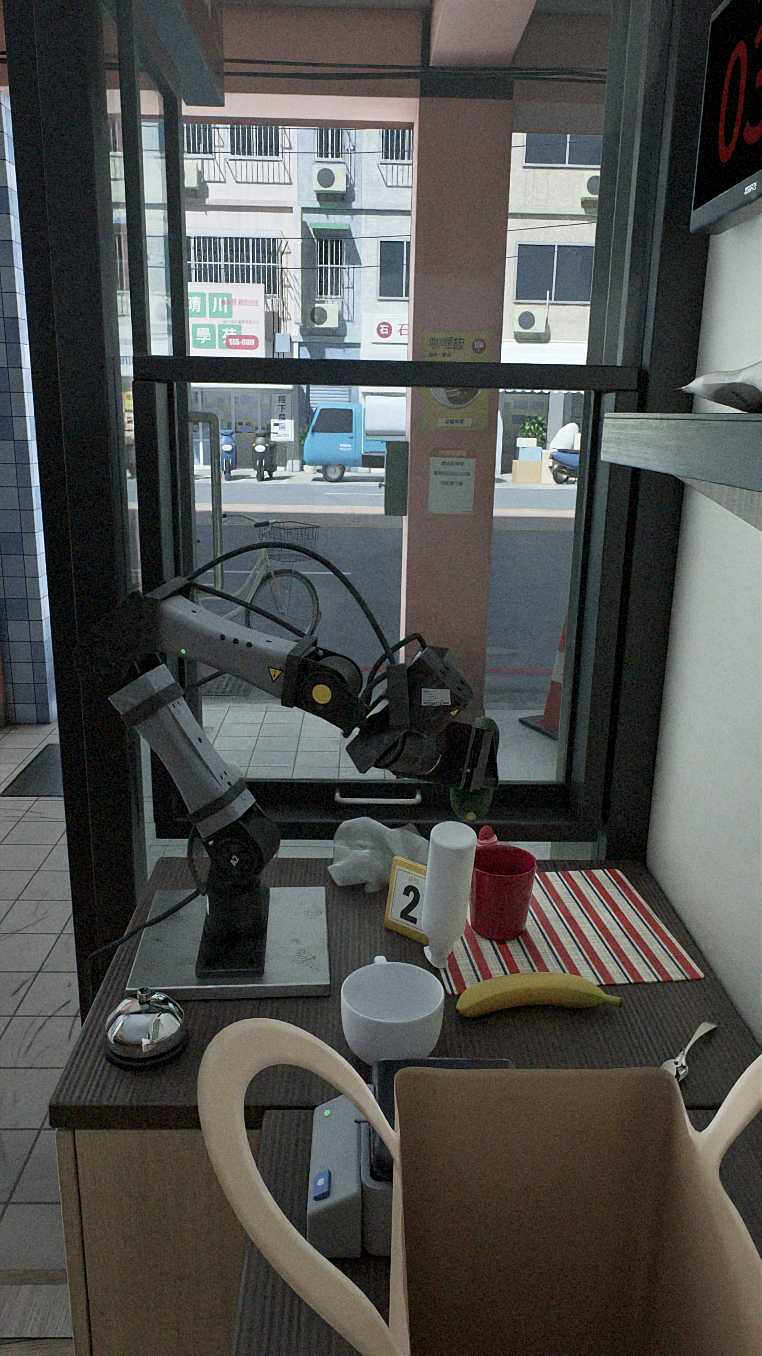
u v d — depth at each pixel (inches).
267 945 43.31
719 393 23.48
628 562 50.08
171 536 51.03
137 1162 34.94
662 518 48.86
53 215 44.39
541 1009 40.17
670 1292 20.61
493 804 56.63
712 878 43.99
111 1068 36.06
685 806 47.72
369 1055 35.38
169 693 41.58
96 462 47.47
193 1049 37.22
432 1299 22.85
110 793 52.27
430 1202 22.08
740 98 36.79
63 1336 62.91
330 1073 17.89
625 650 50.73
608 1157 21.84
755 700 39.49
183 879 50.66
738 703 41.25
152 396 46.67
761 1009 38.53
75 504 48.00
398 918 45.77
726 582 42.77
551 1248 22.50
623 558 49.39
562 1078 21.19
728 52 38.06
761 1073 18.55
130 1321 36.96
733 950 41.45
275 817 53.86
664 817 50.94
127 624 39.84
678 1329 20.06
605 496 48.87
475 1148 21.64
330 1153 29.32
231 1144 14.39
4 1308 64.78
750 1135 33.33
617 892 50.04
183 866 52.10
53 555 51.02
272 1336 25.74
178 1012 37.23
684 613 48.22
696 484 26.55
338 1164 28.71
